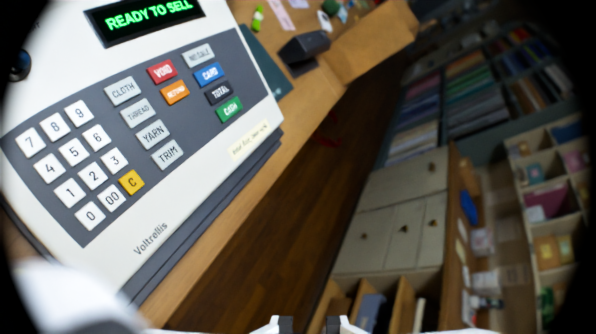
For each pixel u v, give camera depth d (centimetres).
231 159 38.2
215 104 36.8
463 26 481.4
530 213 131.8
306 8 101.0
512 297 124.4
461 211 160.7
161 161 29.2
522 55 251.5
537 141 171.3
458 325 109.3
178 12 32.8
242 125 40.7
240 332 133.4
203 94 35.3
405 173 215.5
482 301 118.3
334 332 16.2
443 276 119.4
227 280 138.1
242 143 40.2
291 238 177.2
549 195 130.8
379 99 361.3
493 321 122.2
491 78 274.5
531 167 150.9
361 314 143.7
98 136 24.0
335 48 91.8
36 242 22.6
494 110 221.3
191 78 33.9
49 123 20.6
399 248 154.8
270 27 79.8
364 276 159.0
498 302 114.0
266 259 158.8
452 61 393.0
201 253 44.8
